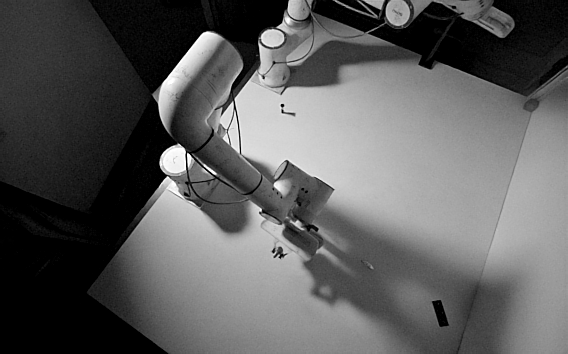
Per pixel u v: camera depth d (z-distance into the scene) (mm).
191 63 583
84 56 1445
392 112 1265
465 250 1043
